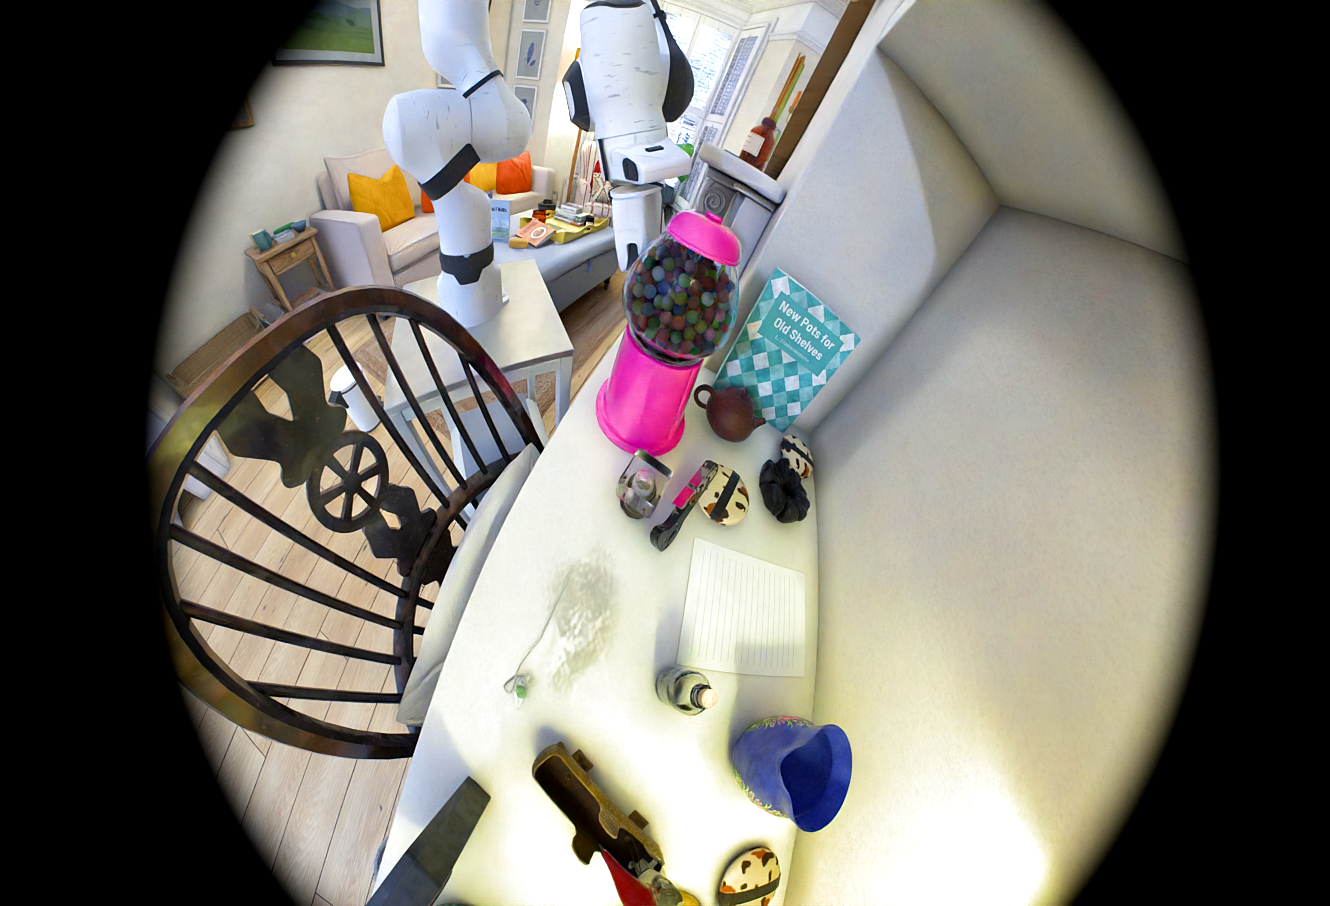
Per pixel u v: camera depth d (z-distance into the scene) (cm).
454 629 23.3
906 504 28.8
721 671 28.3
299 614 32.1
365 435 16.6
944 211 20.9
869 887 8.4
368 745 9.6
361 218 54.6
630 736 21.2
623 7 8.1
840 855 12.8
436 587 69.7
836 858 12.8
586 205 194.6
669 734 22.6
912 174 20.0
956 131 12.7
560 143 174.4
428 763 11.2
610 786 17.6
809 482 52.0
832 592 36.8
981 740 9.0
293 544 38.3
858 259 32.4
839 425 50.1
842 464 45.6
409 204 91.1
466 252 32.0
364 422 71.0
